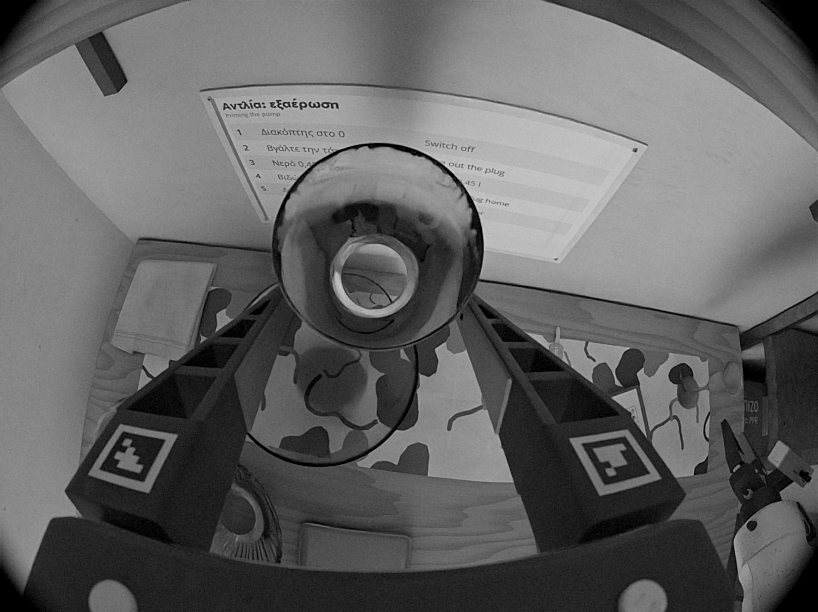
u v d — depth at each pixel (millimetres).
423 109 290
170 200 471
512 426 75
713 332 554
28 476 328
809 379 453
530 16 191
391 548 432
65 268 443
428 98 278
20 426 331
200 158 380
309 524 430
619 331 552
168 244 591
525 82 248
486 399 92
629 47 188
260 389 89
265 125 323
